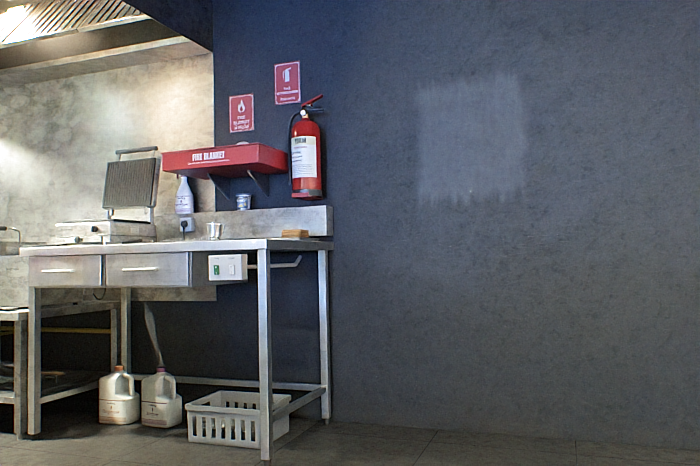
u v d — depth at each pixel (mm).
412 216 2836
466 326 2728
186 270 2443
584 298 2554
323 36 3036
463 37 2780
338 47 3004
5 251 3105
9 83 3725
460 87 2777
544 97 2642
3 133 3805
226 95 3228
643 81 2503
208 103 3263
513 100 2689
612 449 2419
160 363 3318
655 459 2290
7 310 2790
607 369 2513
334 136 2994
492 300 2691
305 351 3008
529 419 2616
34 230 3681
